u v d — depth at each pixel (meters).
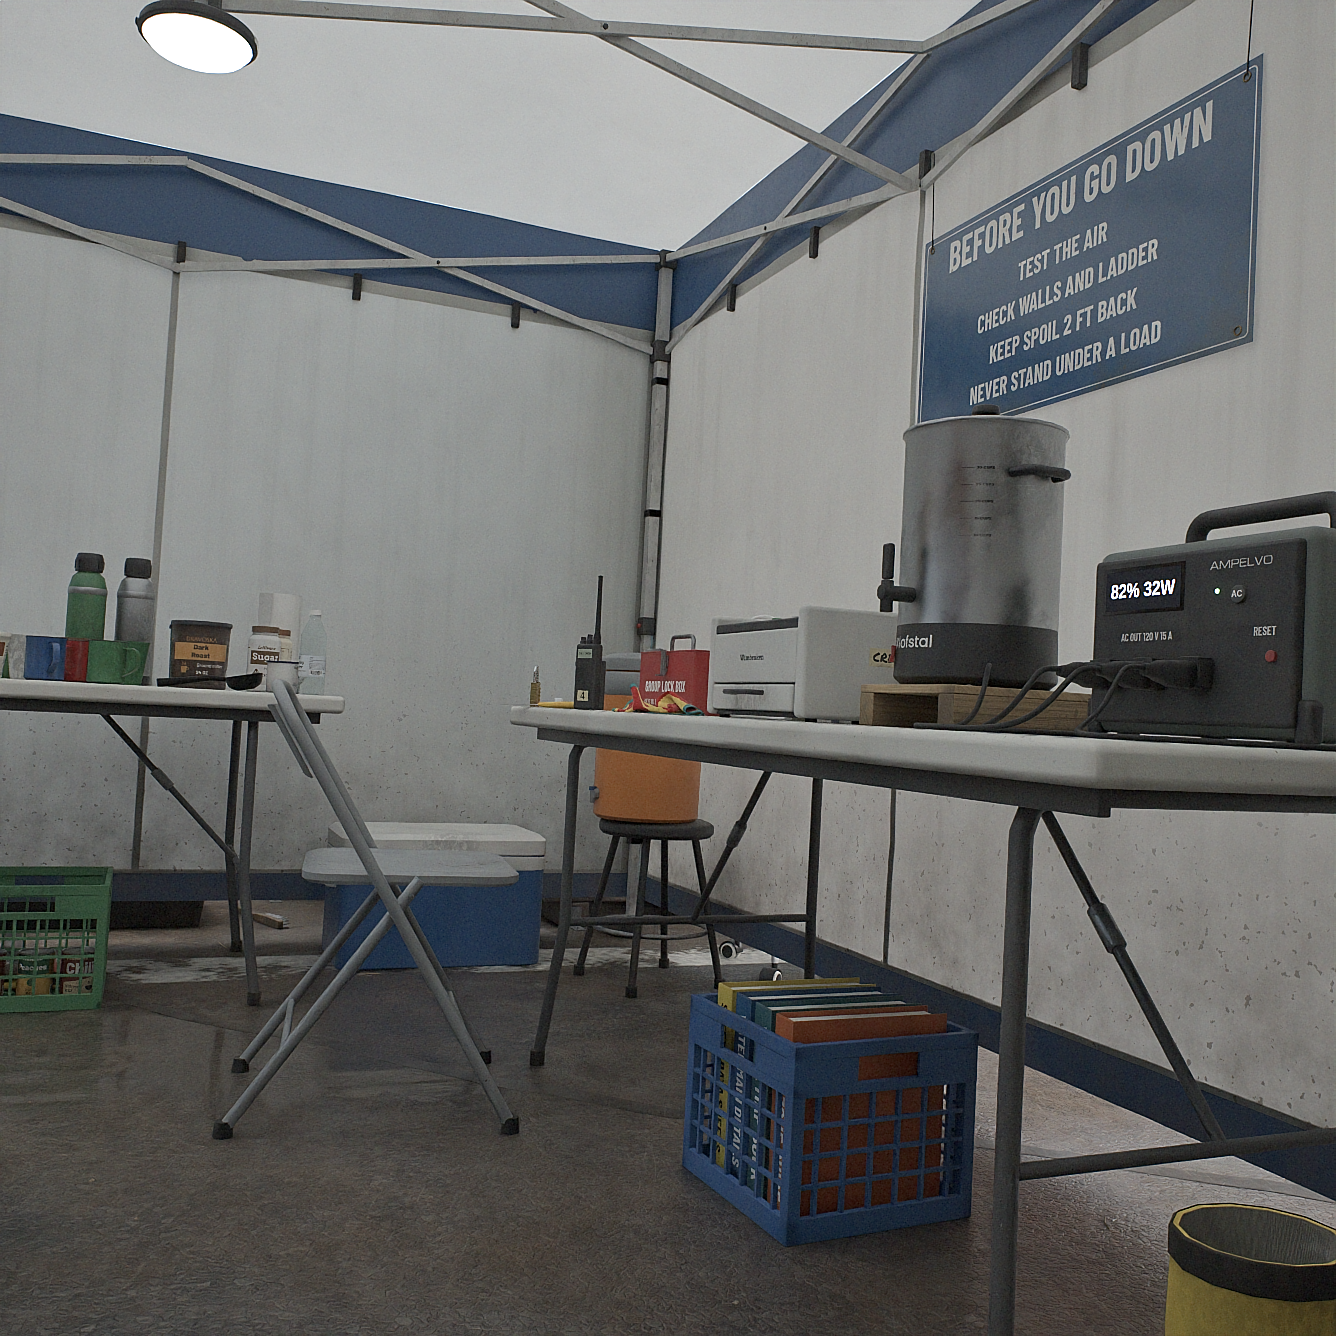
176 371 3.644
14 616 3.471
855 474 3.031
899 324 2.893
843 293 3.143
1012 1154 1.232
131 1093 2.254
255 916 4.000
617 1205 1.863
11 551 3.468
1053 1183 2.051
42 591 3.498
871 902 2.844
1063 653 2.297
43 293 3.506
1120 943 1.510
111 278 3.572
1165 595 1.382
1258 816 1.879
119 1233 1.678
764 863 3.345
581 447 4.129
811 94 3.192
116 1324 1.439
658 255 4.200
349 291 3.839
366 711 3.839
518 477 4.041
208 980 3.153
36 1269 1.563
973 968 2.485
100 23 3.223
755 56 3.118
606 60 3.343
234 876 3.500
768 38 2.652
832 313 3.185
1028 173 2.487
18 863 3.468
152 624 3.416
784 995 2.016
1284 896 1.828
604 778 3.341
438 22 2.376
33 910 3.667
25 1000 2.765
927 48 2.784
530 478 4.058
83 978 2.856
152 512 3.613
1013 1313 1.211
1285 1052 1.808
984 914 2.464
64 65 3.335
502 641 4.014
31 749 3.480
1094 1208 1.952
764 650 2.070
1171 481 2.082
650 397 4.225
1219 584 1.314
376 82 3.477
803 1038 1.816
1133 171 2.200
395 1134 2.115
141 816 3.587
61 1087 2.266
